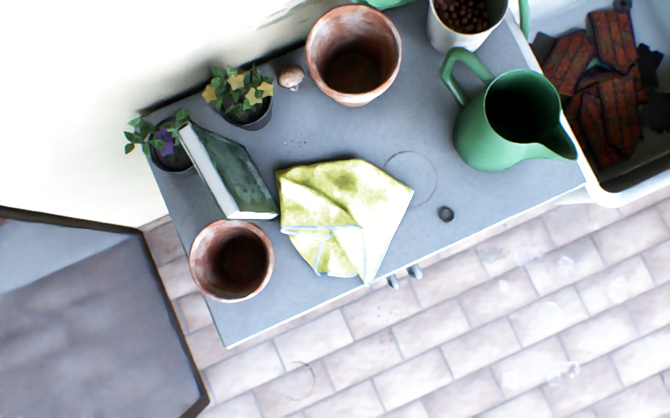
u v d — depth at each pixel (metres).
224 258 0.853
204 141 0.682
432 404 1.702
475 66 0.716
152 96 0.877
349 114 0.884
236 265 0.852
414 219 0.864
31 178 0.980
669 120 1.194
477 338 1.722
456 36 0.804
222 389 1.715
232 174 0.716
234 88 0.742
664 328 1.717
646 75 1.172
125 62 0.743
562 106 1.202
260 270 0.850
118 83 0.789
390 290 1.742
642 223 1.754
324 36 0.804
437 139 0.878
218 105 0.774
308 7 0.819
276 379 1.717
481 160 0.807
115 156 1.054
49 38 0.622
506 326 1.725
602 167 1.178
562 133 0.713
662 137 1.192
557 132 0.725
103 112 0.856
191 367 1.679
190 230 0.867
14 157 0.871
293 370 1.720
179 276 1.756
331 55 0.862
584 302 1.730
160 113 0.888
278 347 1.727
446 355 1.717
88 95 0.785
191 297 1.748
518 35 0.957
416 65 0.891
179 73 0.841
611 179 1.113
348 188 0.847
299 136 0.881
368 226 0.846
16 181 0.964
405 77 0.890
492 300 1.734
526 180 0.868
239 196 0.689
